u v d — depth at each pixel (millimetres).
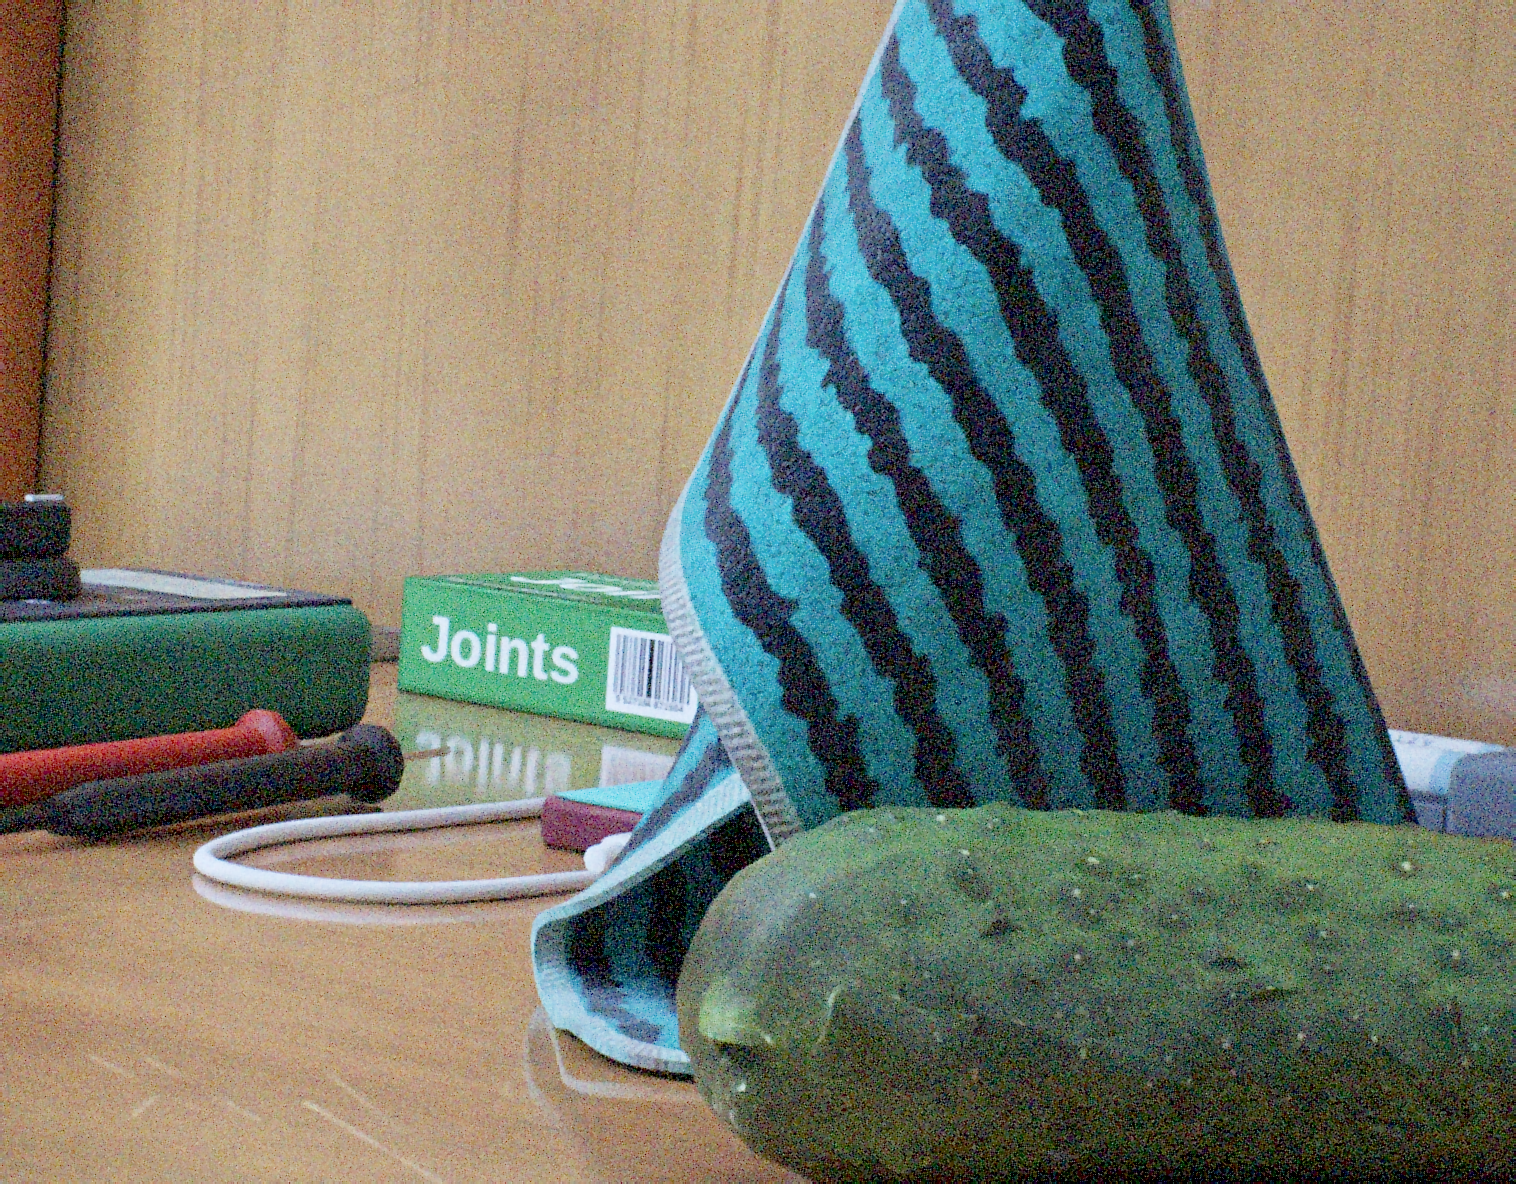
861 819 498
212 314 1126
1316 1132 502
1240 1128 496
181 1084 536
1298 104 929
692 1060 492
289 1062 554
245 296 1119
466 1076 553
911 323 524
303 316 1107
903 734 522
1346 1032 498
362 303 1094
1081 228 526
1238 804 566
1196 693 551
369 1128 518
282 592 890
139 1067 544
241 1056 556
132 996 591
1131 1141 493
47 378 1164
